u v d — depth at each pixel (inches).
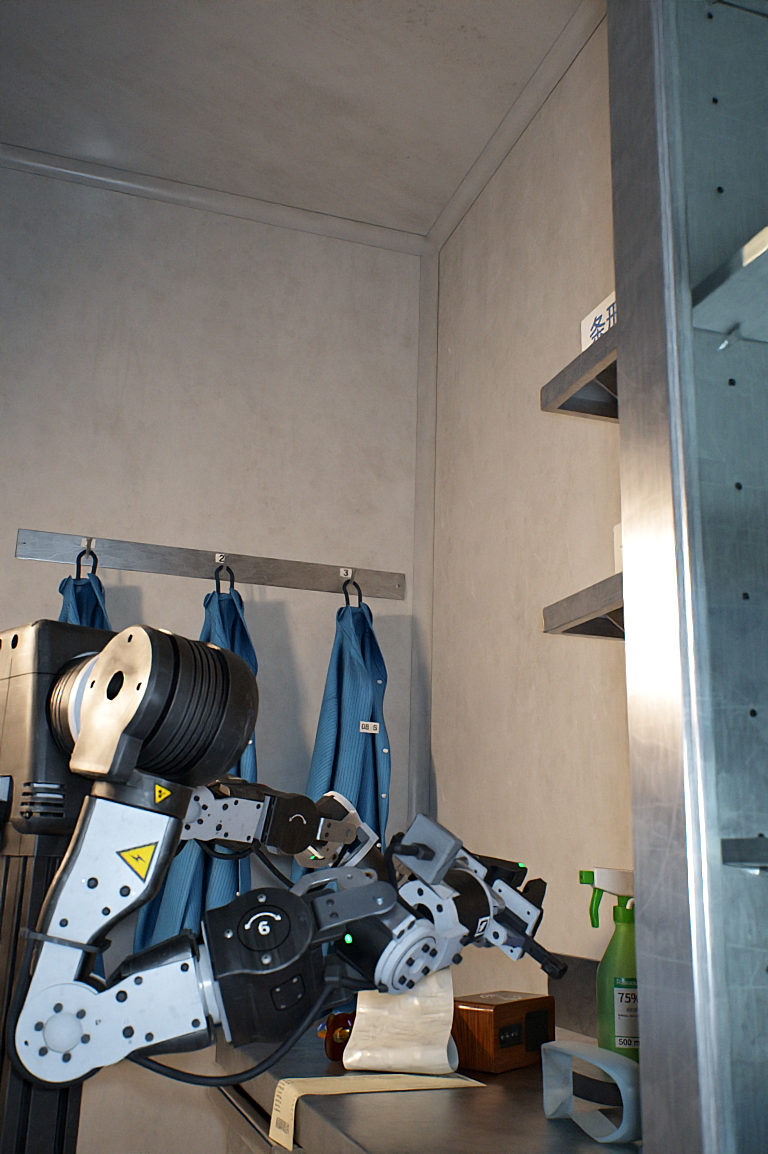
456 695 83.83
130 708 28.67
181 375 90.43
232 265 94.54
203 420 90.05
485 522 82.16
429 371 97.74
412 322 98.99
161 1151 75.58
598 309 50.23
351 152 88.86
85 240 90.72
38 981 27.38
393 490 94.10
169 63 79.64
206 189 94.16
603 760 61.55
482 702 78.90
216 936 28.26
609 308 49.20
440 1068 44.69
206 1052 78.08
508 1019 47.72
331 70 79.83
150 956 27.82
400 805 87.28
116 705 29.29
